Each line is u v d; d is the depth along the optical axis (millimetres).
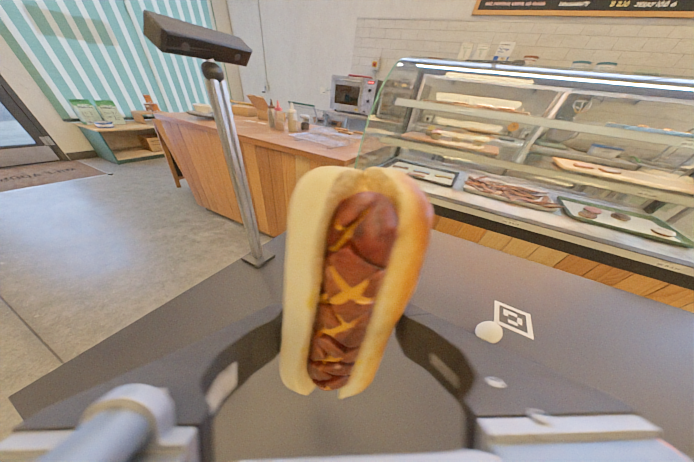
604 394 59
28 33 1992
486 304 522
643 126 772
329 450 282
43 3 1990
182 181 2427
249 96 1478
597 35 1909
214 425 290
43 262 1300
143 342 366
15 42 1959
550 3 1917
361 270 81
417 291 532
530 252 842
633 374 416
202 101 3428
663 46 1797
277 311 116
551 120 817
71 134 2481
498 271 633
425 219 85
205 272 1375
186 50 249
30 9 1950
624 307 566
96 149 2641
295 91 3472
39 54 2083
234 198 1572
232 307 439
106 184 2177
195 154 1468
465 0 2134
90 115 2427
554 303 550
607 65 1855
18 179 2059
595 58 1984
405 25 2429
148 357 348
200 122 1281
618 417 53
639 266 706
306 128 1433
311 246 79
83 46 2272
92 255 1388
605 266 753
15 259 1296
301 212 76
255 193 1422
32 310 1056
